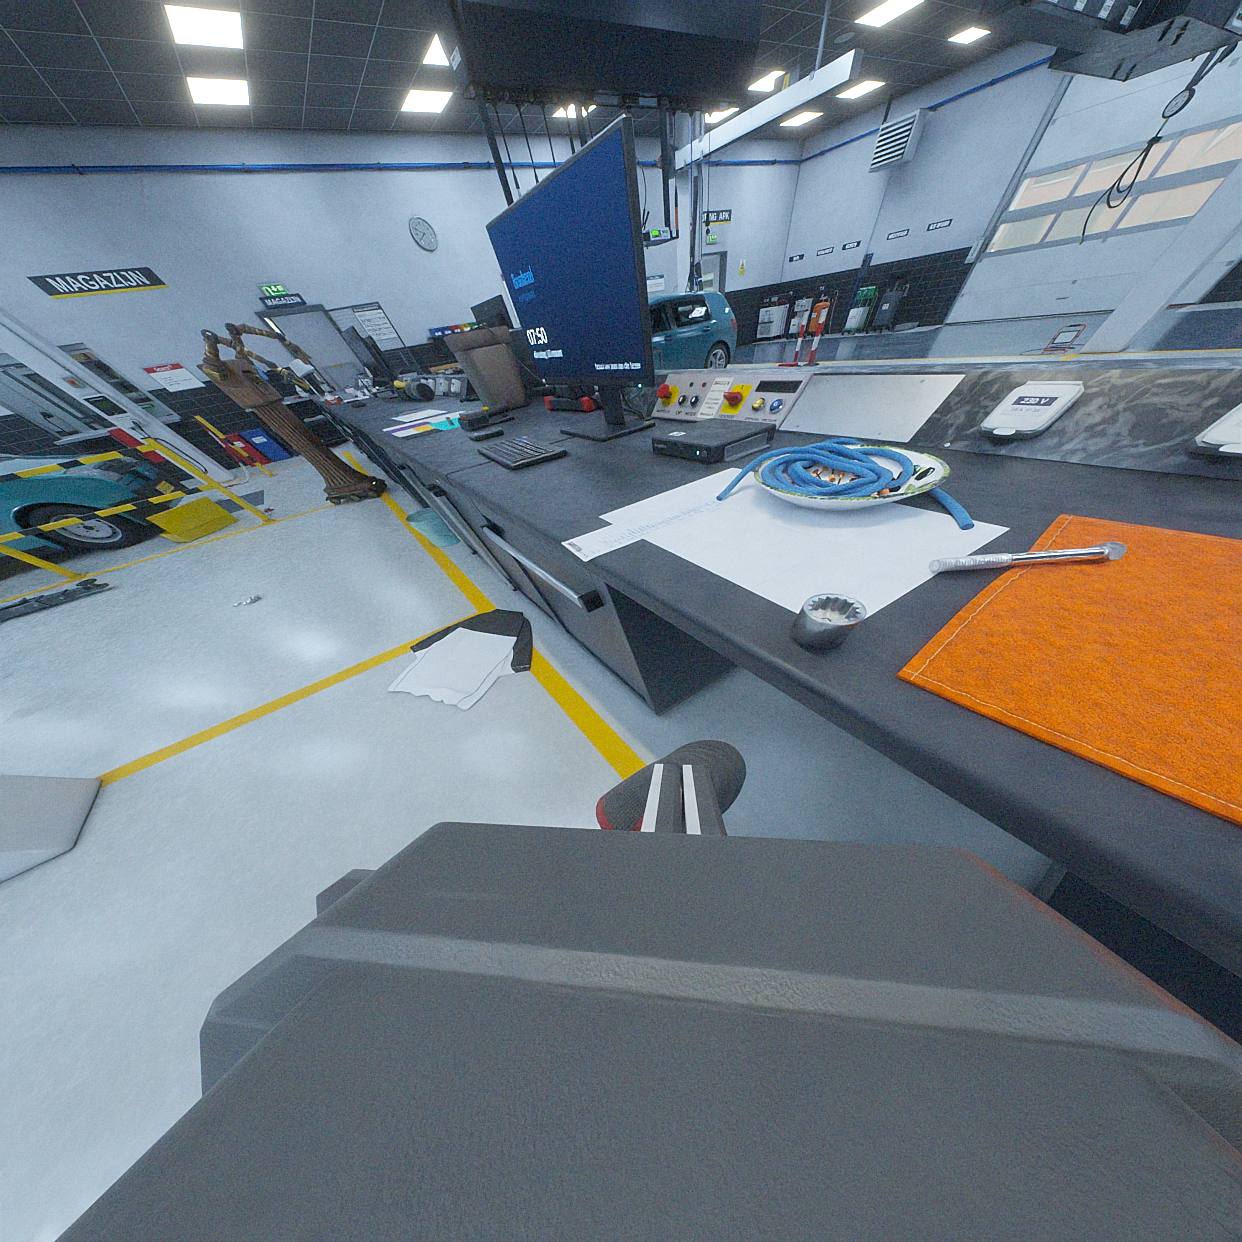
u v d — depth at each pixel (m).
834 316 8.942
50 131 3.607
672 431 0.680
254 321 5.128
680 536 0.434
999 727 0.209
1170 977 0.496
